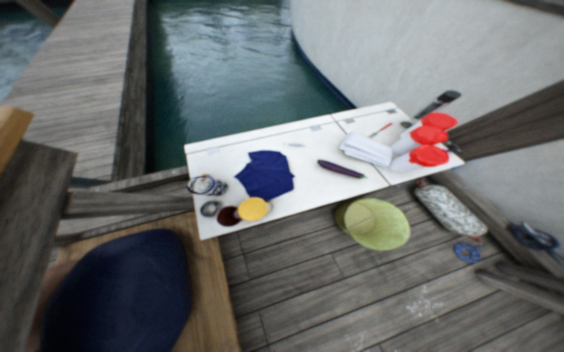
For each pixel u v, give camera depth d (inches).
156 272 16.32
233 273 28.14
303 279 27.60
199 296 20.16
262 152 21.11
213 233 16.08
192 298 18.76
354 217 32.14
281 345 23.54
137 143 52.12
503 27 24.71
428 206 31.56
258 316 25.19
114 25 85.35
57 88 56.61
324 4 56.98
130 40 77.52
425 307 25.61
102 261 14.44
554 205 27.74
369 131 23.01
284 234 31.37
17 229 7.39
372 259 29.07
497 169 32.68
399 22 37.51
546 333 24.01
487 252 29.54
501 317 24.93
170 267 17.75
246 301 26.14
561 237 28.60
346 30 52.75
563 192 26.25
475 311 25.32
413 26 35.33
